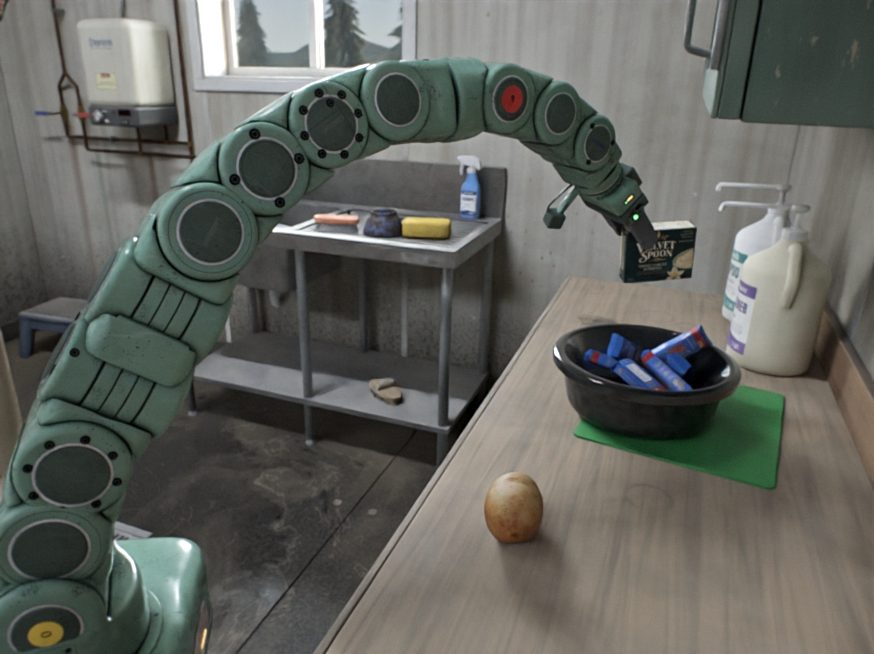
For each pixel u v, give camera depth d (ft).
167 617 2.466
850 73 1.684
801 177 6.446
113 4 9.692
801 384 4.007
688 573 2.449
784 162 7.191
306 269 8.352
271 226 2.094
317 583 6.333
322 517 7.282
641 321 5.003
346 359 9.613
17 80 10.891
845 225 4.484
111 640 2.156
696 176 7.571
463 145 8.465
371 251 7.252
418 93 2.263
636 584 2.392
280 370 9.216
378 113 2.201
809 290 3.883
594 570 2.457
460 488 2.935
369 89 2.173
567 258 8.464
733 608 2.287
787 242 3.990
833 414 3.648
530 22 7.667
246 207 2.011
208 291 2.006
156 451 8.474
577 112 2.671
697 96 7.288
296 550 6.766
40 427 1.908
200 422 9.199
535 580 2.404
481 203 8.565
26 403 9.613
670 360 3.347
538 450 3.246
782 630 2.196
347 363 9.481
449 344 7.434
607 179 2.948
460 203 8.672
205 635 2.792
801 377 4.102
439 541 2.597
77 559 2.026
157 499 7.523
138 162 10.525
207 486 7.781
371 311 9.845
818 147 5.828
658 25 7.193
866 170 4.170
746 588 2.379
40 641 2.011
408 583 2.378
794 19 1.689
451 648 2.109
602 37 7.440
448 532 2.650
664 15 7.139
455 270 9.107
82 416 1.920
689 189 7.646
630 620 2.231
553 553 2.543
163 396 2.012
